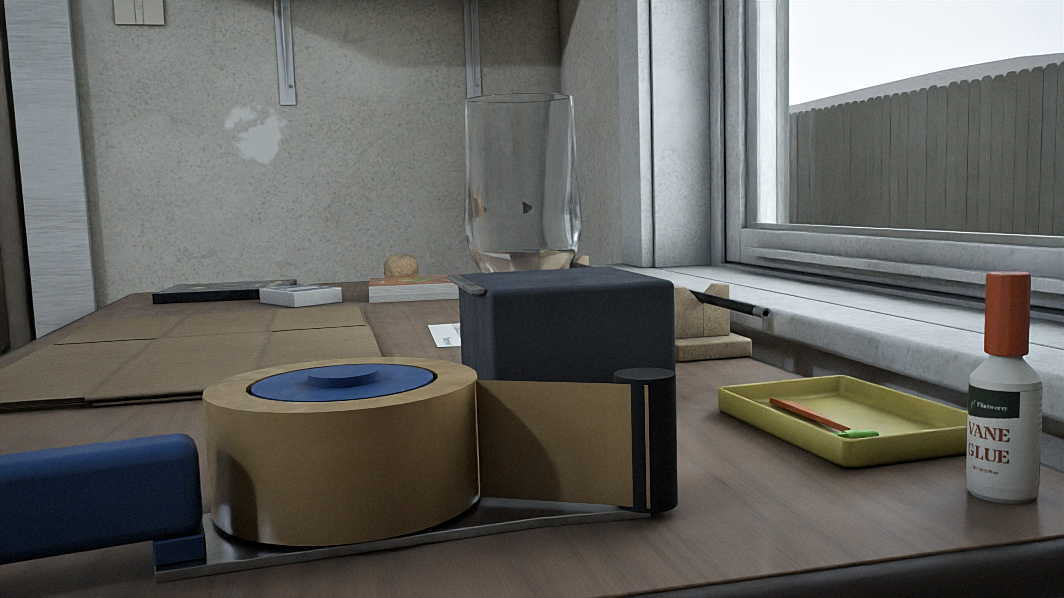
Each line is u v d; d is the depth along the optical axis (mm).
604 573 304
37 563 329
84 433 517
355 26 1461
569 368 516
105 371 671
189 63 1411
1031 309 648
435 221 1522
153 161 1414
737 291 857
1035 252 645
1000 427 354
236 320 942
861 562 307
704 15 1130
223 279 1456
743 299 794
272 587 302
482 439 364
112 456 304
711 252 1165
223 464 332
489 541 336
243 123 1438
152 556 332
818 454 424
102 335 863
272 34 1434
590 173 1406
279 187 1461
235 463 327
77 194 1380
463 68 1506
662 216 1145
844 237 881
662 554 318
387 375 377
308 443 317
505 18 1513
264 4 1426
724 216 1134
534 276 577
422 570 311
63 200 1376
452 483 343
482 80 1515
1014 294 352
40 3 1341
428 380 364
